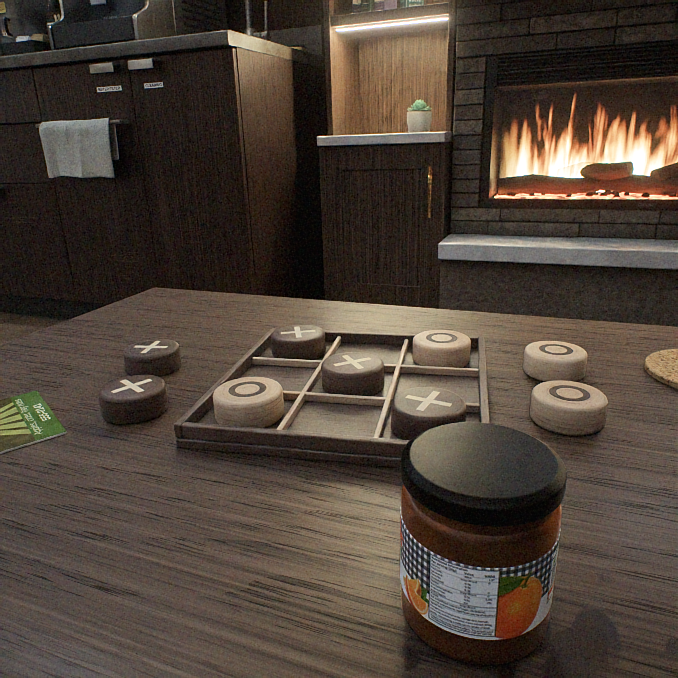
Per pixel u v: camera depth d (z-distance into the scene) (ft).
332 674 0.755
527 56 5.257
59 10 7.889
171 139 5.510
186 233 5.801
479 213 5.836
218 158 5.388
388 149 5.748
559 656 0.766
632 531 1.001
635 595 0.864
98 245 6.285
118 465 1.265
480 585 0.703
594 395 1.353
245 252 5.615
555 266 5.327
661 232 5.268
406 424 1.245
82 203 6.176
